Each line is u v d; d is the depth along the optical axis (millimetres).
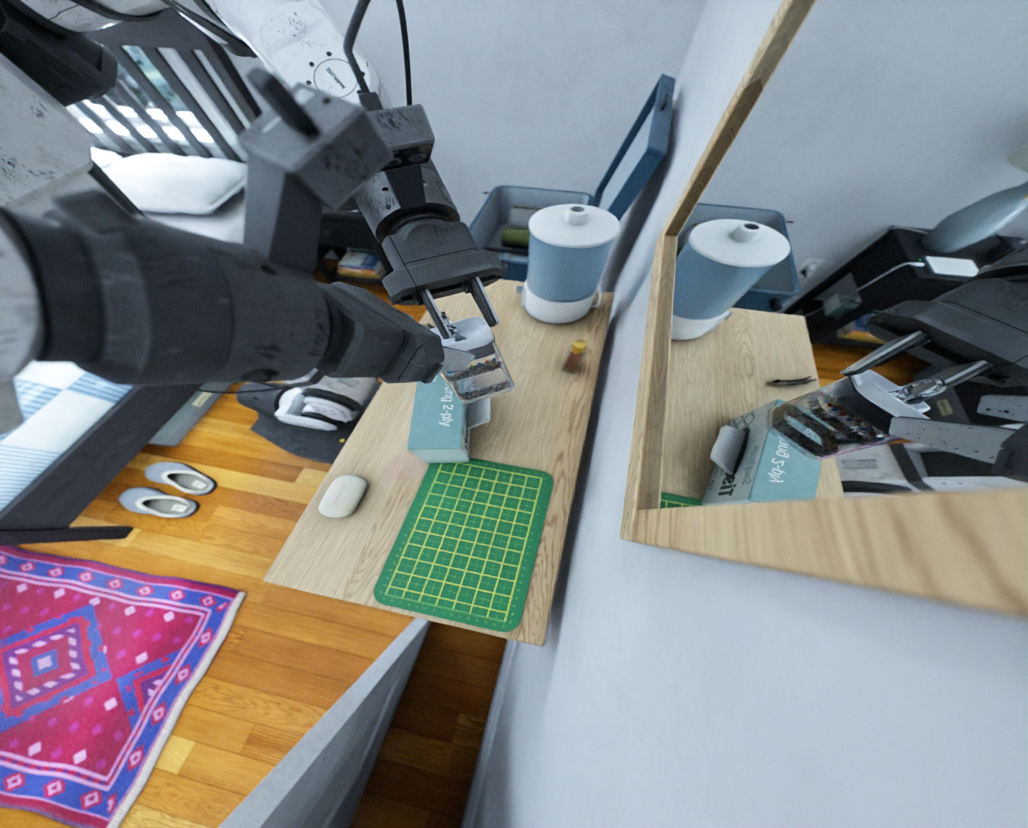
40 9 330
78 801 845
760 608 138
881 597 97
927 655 83
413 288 304
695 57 745
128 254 105
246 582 1110
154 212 1366
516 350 709
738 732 131
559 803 289
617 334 712
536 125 1144
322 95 124
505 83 1049
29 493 929
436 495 545
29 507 937
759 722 123
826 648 108
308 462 1331
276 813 344
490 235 1246
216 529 1199
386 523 526
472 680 975
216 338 128
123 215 97
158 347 116
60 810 837
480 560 494
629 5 848
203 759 892
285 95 109
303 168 122
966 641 77
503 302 787
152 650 1011
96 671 985
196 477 1283
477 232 1097
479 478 560
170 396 1208
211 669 991
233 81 1111
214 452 1355
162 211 1282
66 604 1075
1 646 1018
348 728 507
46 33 360
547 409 633
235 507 1239
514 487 552
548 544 508
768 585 137
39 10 331
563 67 986
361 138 126
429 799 852
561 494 548
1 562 1137
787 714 114
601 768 233
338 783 573
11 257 90
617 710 234
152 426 1179
